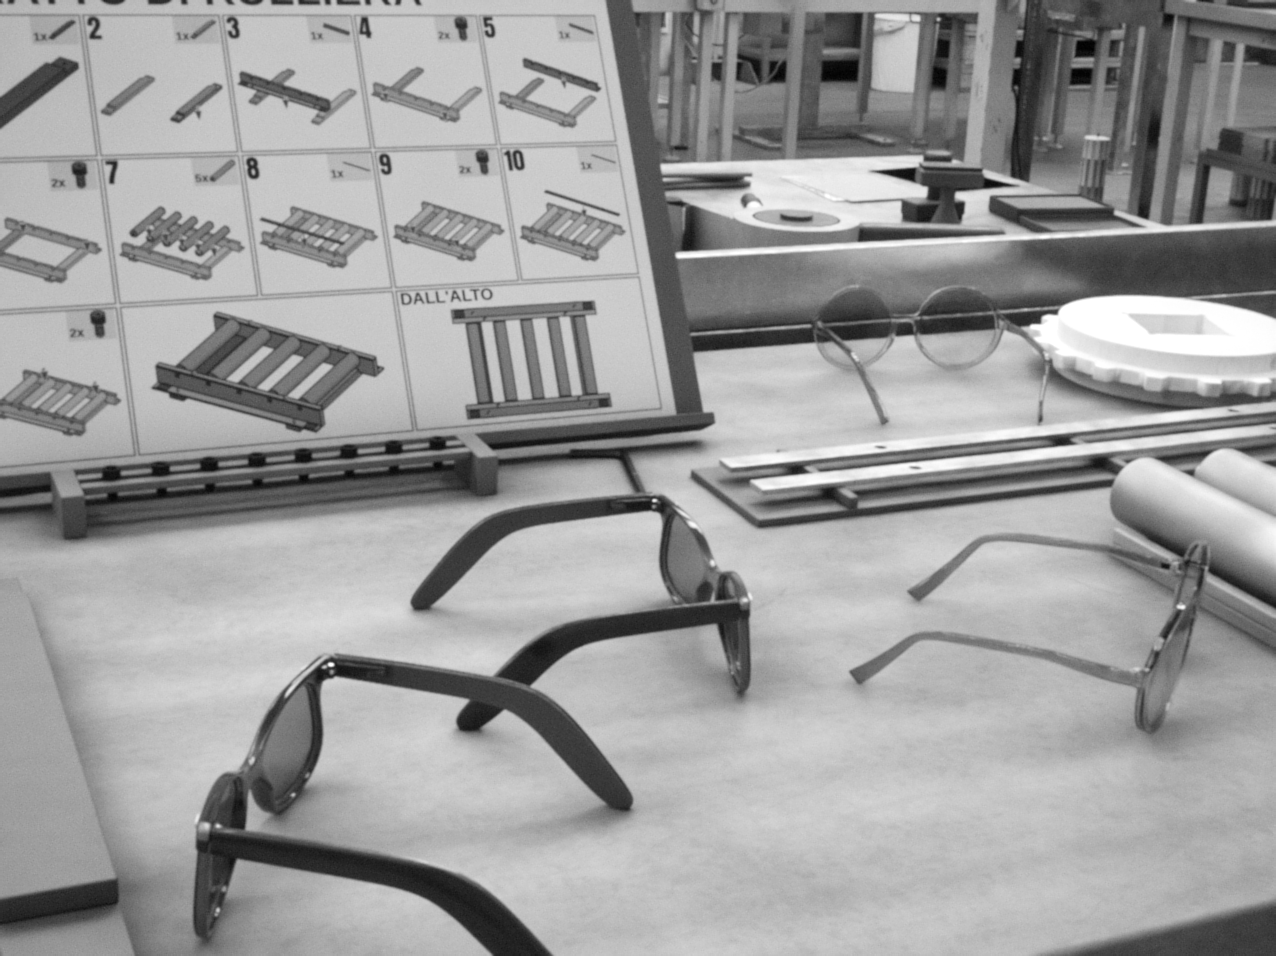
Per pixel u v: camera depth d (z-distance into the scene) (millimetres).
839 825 725
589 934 646
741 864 694
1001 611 934
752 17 7058
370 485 1071
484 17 1173
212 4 1108
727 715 811
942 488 1092
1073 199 1957
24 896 616
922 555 1002
